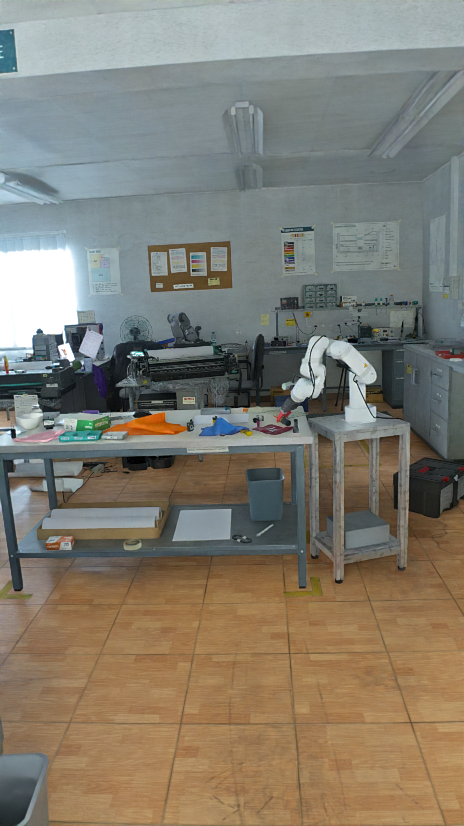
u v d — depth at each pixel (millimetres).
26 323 7595
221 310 7485
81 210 7315
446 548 3203
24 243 7376
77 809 1644
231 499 4140
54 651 2424
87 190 6727
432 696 2045
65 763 1818
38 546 2965
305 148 5212
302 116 4226
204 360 5096
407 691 2079
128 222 7315
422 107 3862
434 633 2423
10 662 2357
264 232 7250
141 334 7607
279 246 7276
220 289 7413
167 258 7372
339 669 2226
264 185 6983
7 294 7526
